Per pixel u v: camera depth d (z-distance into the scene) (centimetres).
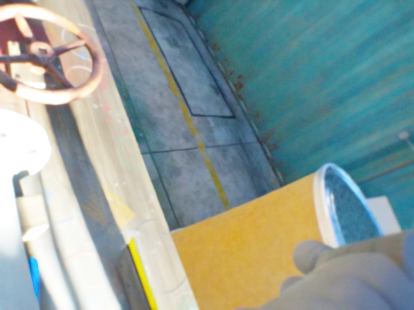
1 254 21.0
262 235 81.1
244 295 81.0
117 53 199.6
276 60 242.4
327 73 207.9
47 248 36.9
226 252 90.9
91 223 42.8
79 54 61.5
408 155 166.4
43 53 47.2
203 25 310.7
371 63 179.1
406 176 162.8
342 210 72.4
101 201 46.0
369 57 181.8
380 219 147.0
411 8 157.5
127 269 38.4
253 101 269.0
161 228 50.2
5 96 45.0
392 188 168.7
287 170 243.6
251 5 259.1
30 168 32.8
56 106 50.4
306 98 225.2
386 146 174.8
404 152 168.2
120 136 56.0
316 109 216.1
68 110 51.6
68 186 43.8
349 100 196.3
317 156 220.3
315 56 215.3
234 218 99.6
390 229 140.2
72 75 56.9
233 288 84.5
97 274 39.0
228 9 282.9
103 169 49.5
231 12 276.8
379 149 178.5
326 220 63.7
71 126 50.2
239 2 268.4
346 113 197.8
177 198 160.3
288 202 80.2
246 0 260.6
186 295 45.6
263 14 247.5
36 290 31.6
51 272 35.3
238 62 276.1
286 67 236.7
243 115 270.2
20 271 21.9
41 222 30.7
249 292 79.5
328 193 71.9
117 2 242.5
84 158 48.4
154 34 248.9
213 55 300.4
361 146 189.0
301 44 221.3
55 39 59.5
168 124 191.0
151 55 225.8
